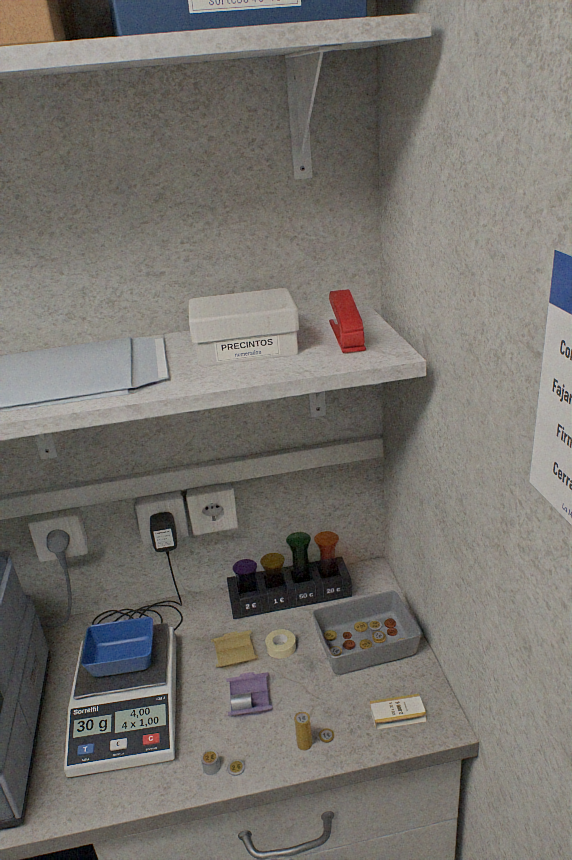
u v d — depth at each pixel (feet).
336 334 3.290
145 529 3.935
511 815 2.988
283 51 2.676
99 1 2.876
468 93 2.332
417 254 3.063
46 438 3.700
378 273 3.652
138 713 3.382
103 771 3.242
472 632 3.122
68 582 3.952
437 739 3.280
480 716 3.188
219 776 3.195
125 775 3.237
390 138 3.172
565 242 1.901
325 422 4.001
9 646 3.262
